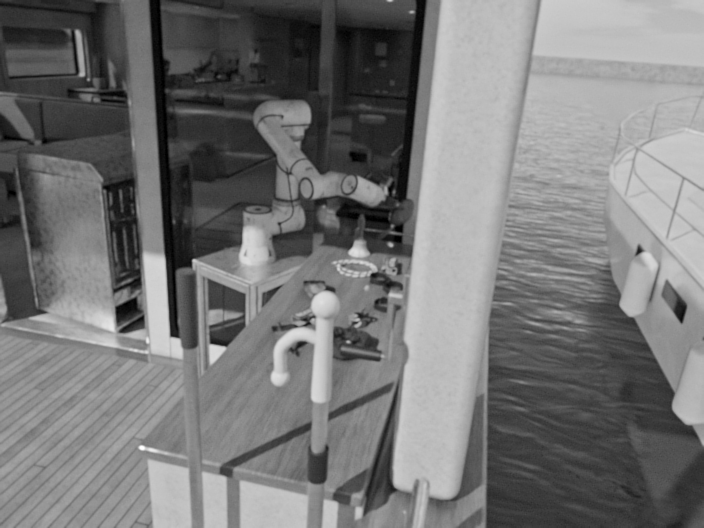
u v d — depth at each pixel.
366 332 1.506
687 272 4.542
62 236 3.041
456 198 0.864
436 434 1.017
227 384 1.298
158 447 1.086
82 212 2.928
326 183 1.926
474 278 0.901
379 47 10.064
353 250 2.147
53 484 2.104
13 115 5.844
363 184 1.905
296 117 2.149
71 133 5.748
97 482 2.128
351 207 2.783
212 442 1.109
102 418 2.479
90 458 2.244
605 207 7.868
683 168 8.286
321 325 0.827
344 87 13.519
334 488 1.016
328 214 5.650
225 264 2.239
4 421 2.418
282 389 1.293
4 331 3.119
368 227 2.710
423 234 0.899
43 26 6.478
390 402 1.279
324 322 0.825
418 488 0.794
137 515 1.995
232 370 1.354
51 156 2.913
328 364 0.852
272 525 1.090
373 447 1.127
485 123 0.817
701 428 4.121
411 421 1.020
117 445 2.324
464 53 0.792
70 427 2.409
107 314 3.101
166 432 1.128
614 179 7.535
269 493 1.063
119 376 2.787
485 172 0.841
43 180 2.962
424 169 0.874
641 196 6.857
